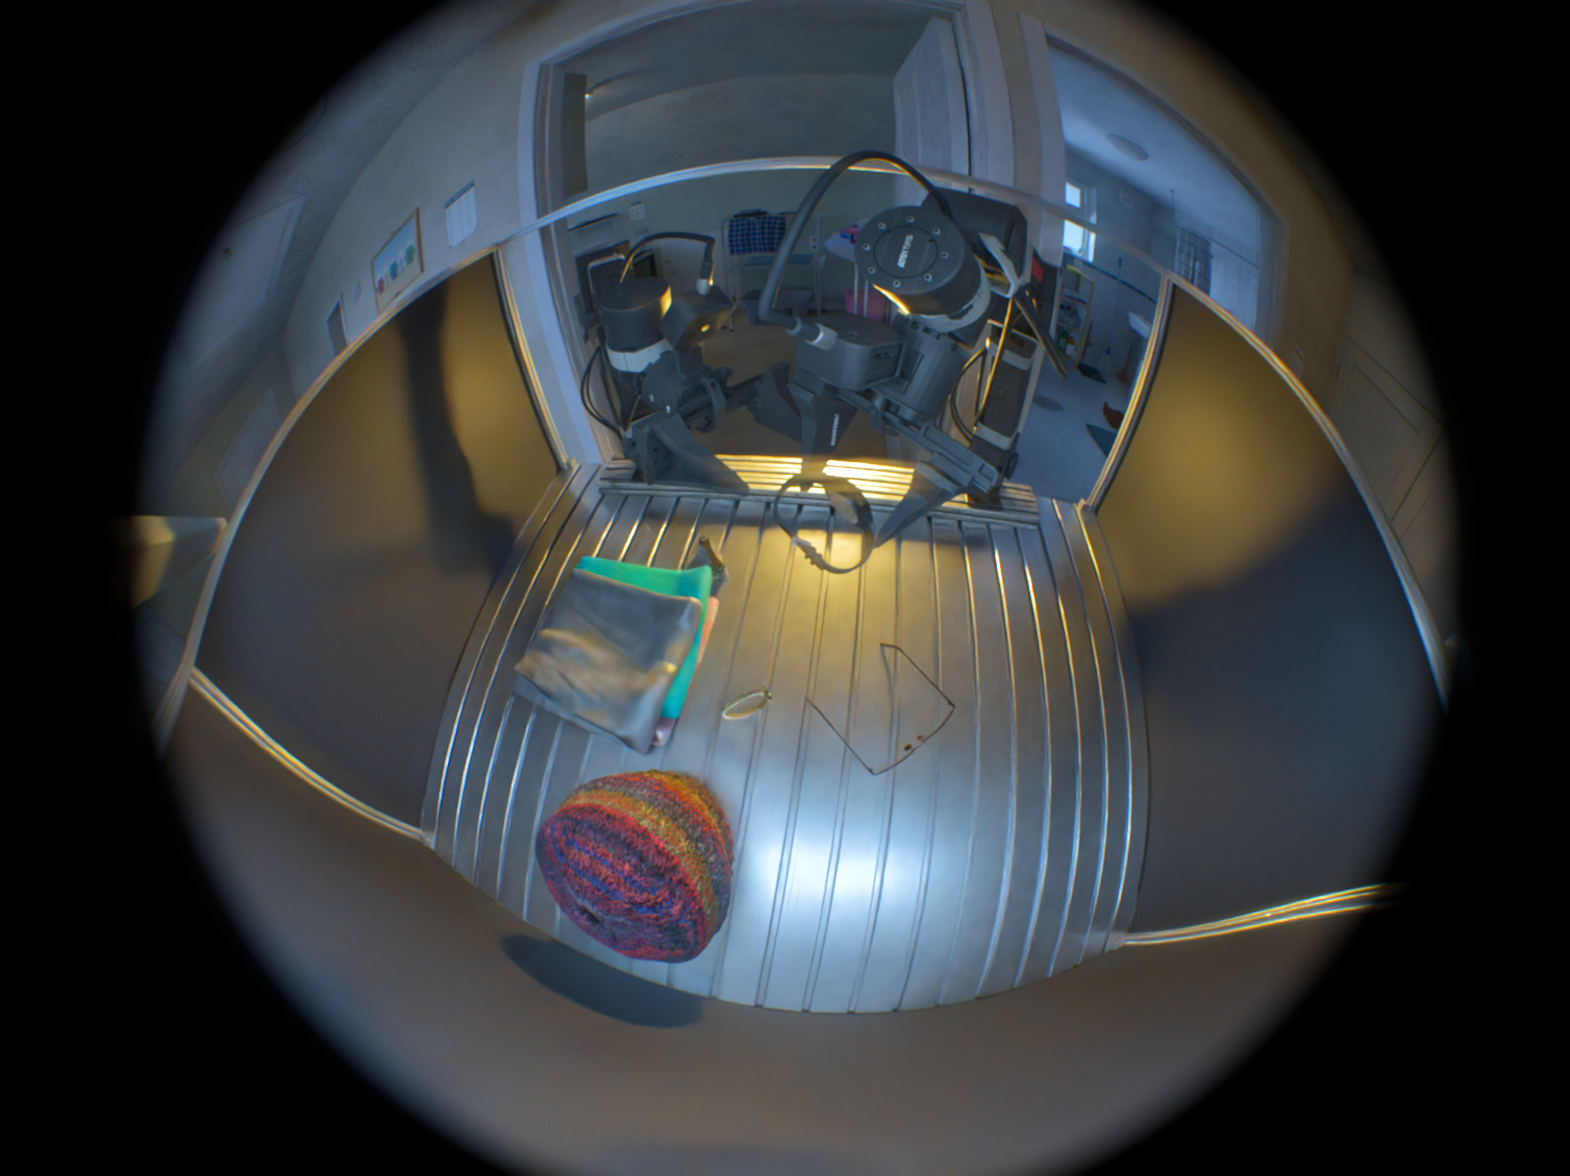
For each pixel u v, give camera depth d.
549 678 0.523
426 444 0.441
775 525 0.726
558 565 0.689
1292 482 0.140
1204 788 0.250
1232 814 0.156
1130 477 0.588
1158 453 0.485
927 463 0.249
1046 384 2.537
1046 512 0.736
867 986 0.288
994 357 0.457
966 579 0.662
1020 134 0.300
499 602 0.642
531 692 0.519
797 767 0.498
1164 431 0.456
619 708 0.496
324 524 0.228
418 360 0.360
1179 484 0.431
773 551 0.692
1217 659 0.310
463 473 0.551
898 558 0.692
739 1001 0.274
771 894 0.384
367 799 0.235
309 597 0.196
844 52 0.505
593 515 0.773
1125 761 0.431
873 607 0.624
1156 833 0.317
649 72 0.531
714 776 0.480
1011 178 0.414
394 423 0.351
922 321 0.219
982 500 0.697
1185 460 0.406
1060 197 0.402
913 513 0.273
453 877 0.288
